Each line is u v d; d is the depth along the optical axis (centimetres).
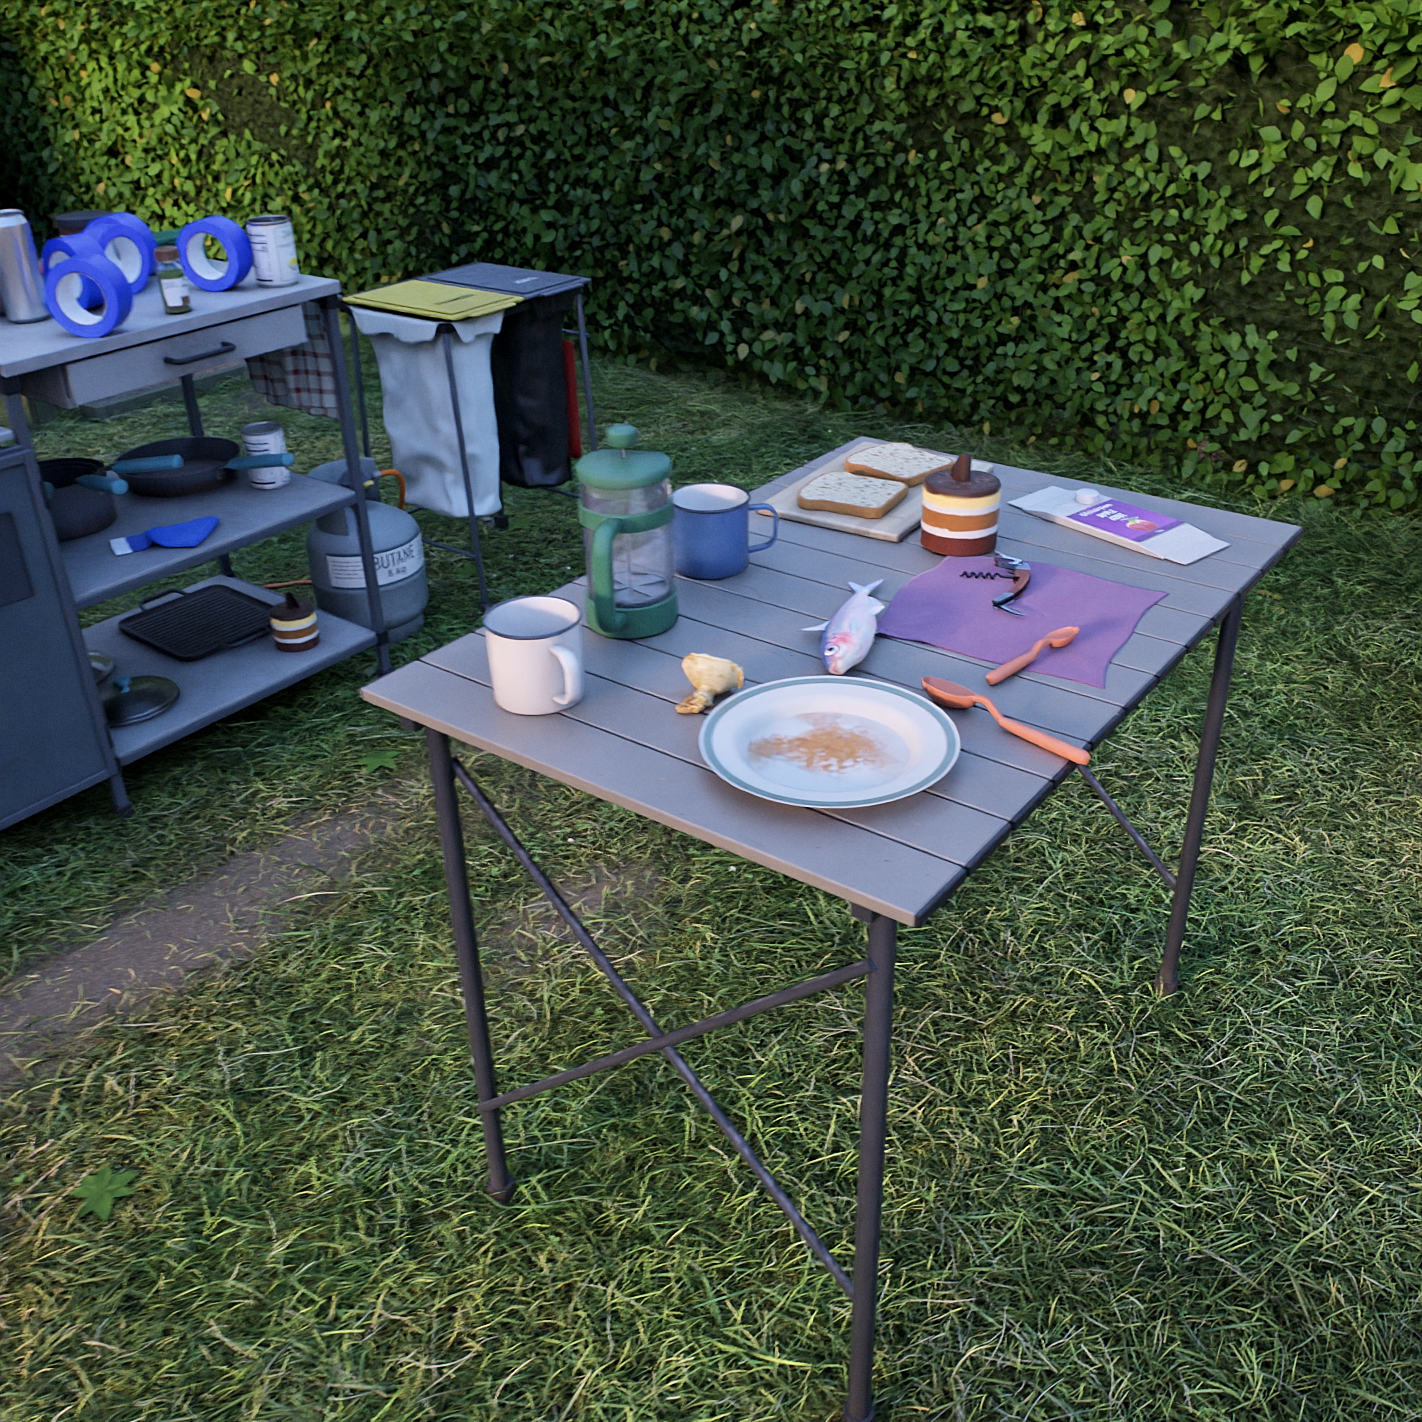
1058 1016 192.2
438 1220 162.0
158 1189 168.1
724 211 410.1
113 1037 190.6
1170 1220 160.2
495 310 282.7
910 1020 191.2
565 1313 152.0
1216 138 322.3
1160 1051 185.7
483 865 226.9
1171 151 326.5
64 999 200.0
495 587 319.8
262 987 200.9
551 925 212.5
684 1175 169.3
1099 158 343.4
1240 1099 177.7
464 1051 189.1
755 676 132.1
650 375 461.7
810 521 164.5
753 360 426.5
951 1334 149.0
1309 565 321.0
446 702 129.1
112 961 207.3
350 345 507.0
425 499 307.8
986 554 156.2
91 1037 192.0
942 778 115.6
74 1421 142.1
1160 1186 164.9
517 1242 161.1
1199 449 363.5
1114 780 243.6
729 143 395.9
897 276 389.0
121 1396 143.1
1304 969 199.3
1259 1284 153.3
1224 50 305.2
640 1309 151.6
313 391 266.5
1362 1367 143.4
